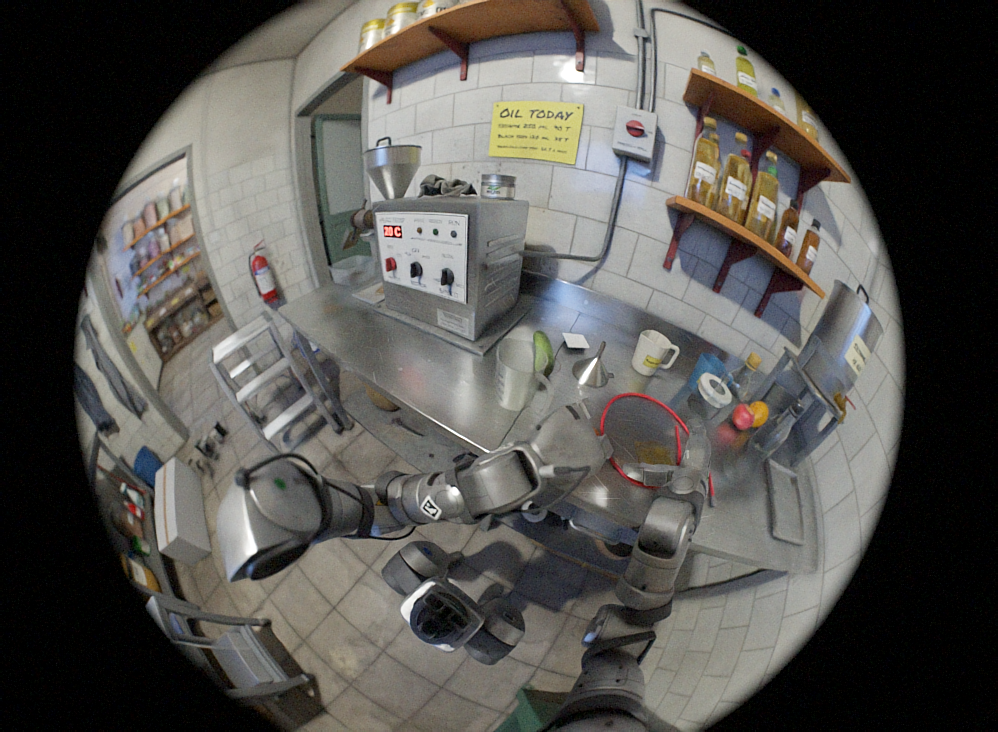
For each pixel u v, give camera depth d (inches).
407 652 20.89
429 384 19.86
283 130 30.64
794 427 16.55
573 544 31.79
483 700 14.53
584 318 30.31
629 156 16.44
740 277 16.91
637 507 12.65
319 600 24.28
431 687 15.94
